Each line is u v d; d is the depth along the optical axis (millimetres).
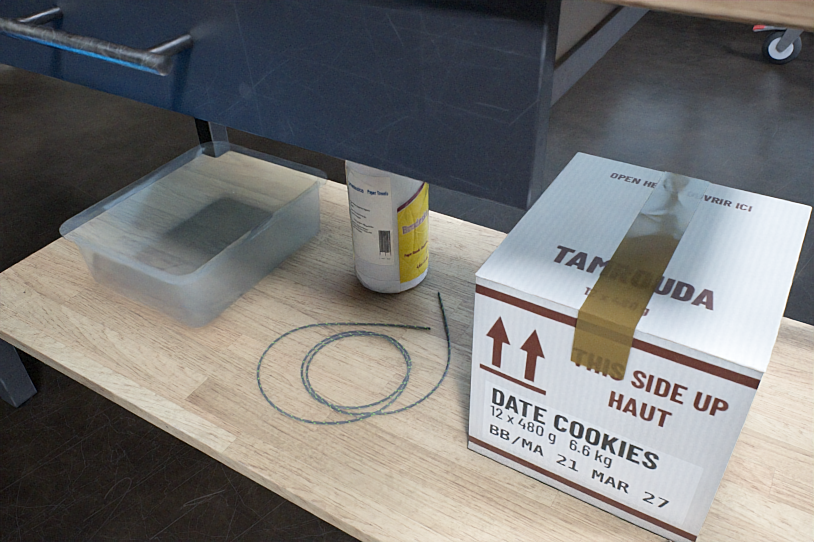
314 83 403
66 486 1021
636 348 581
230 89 444
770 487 734
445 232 1127
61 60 525
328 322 961
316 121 419
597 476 692
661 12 2640
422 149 387
